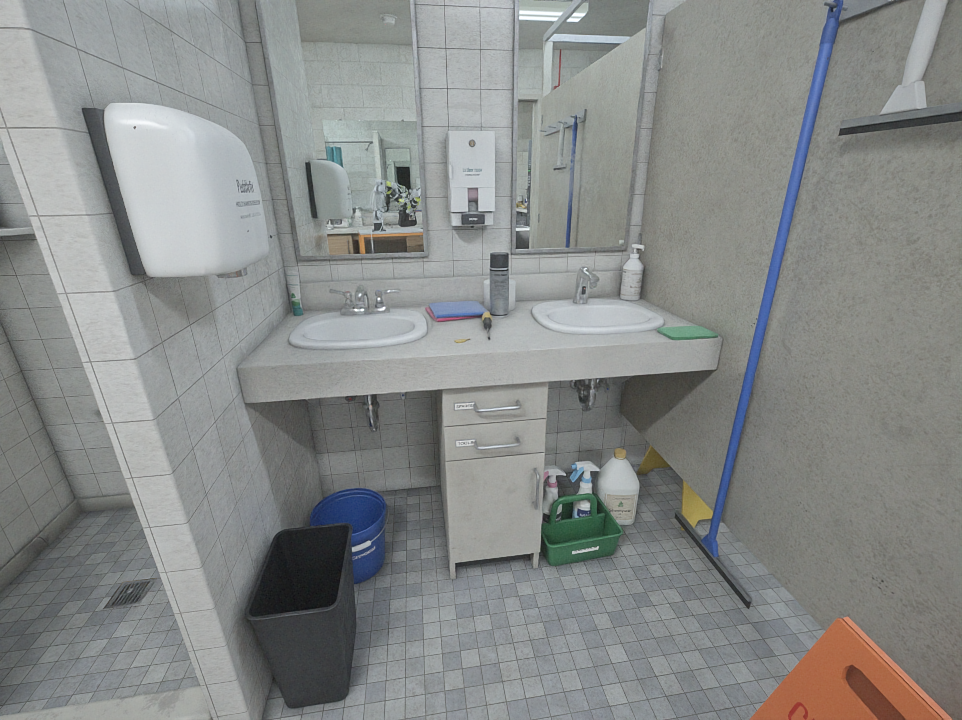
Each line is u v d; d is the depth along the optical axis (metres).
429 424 1.907
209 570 0.922
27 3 0.561
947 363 0.751
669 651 1.295
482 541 1.474
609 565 1.591
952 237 0.733
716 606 1.432
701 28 1.308
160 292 0.811
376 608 1.438
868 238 0.868
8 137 0.598
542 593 1.484
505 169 1.584
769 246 1.111
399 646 1.318
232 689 1.021
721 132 1.254
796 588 1.097
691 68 1.365
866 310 0.881
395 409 1.858
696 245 1.397
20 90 0.583
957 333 0.735
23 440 1.573
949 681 0.779
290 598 1.285
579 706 1.161
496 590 1.497
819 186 0.965
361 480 1.957
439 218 1.610
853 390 0.919
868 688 0.728
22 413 1.576
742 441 1.251
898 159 0.806
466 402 1.278
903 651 0.853
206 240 0.722
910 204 0.791
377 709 1.159
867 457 0.898
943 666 0.787
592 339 1.297
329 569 1.322
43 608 1.387
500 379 1.239
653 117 1.595
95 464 1.751
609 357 1.266
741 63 1.163
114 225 0.698
